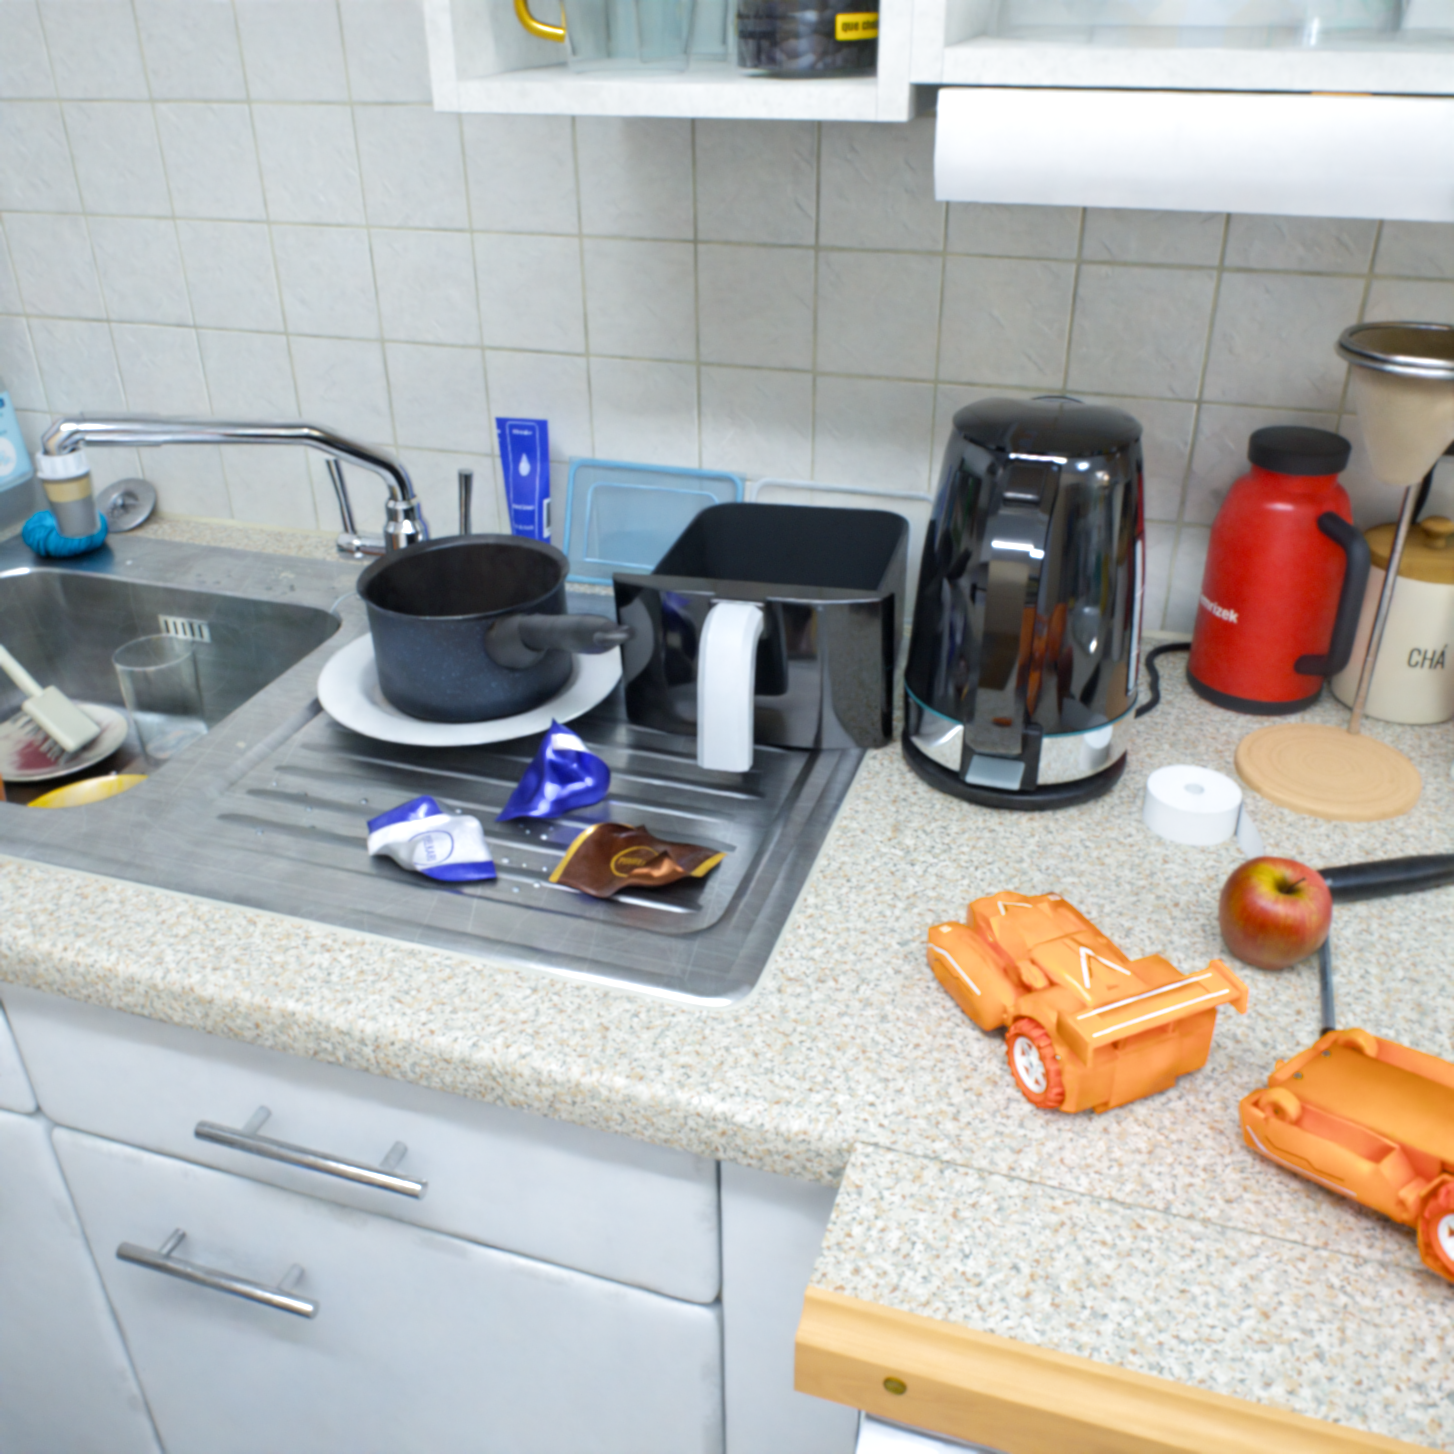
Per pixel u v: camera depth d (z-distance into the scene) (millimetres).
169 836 915
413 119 1156
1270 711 1034
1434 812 924
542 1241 831
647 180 1118
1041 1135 678
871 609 943
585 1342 867
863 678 971
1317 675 996
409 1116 813
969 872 872
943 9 740
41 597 1331
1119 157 733
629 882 853
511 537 1113
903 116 772
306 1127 852
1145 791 952
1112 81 731
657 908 850
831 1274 609
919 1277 607
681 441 1219
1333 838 899
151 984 799
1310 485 967
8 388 1434
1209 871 869
